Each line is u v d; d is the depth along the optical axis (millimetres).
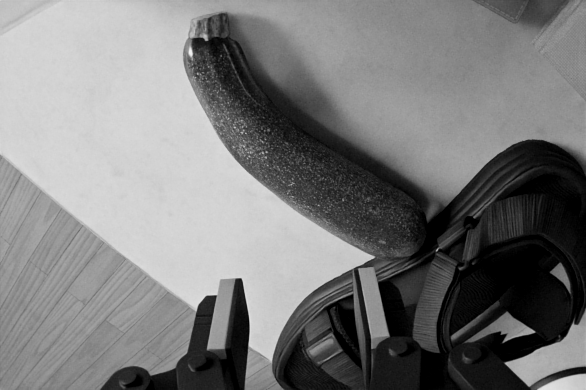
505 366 121
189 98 344
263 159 312
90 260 1420
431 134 340
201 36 293
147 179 380
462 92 323
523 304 350
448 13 298
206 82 299
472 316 382
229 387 140
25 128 368
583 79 275
